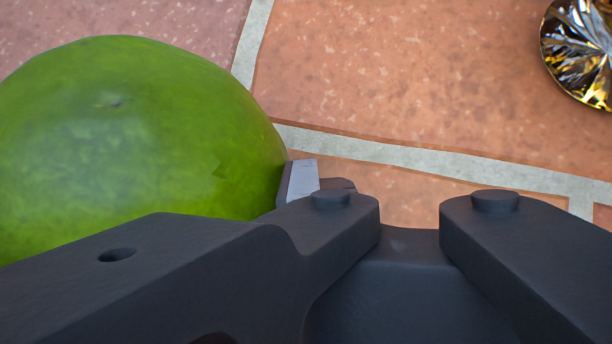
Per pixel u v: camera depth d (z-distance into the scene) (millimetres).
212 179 78
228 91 90
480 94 143
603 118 137
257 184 86
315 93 148
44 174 71
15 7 168
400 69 147
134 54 85
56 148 72
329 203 53
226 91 89
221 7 159
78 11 165
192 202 76
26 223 71
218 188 79
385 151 143
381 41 150
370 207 53
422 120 143
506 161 138
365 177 140
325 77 149
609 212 131
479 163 139
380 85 147
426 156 141
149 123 76
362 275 50
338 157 144
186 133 78
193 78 86
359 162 142
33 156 71
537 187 136
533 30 145
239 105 89
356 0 154
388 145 143
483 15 148
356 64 149
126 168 73
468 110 142
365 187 140
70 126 73
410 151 142
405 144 142
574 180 135
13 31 166
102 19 163
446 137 141
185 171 76
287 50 153
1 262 74
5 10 168
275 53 153
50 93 76
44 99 76
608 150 135
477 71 144
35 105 75
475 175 138
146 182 73
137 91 78
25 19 166
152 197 73
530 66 143
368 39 151
